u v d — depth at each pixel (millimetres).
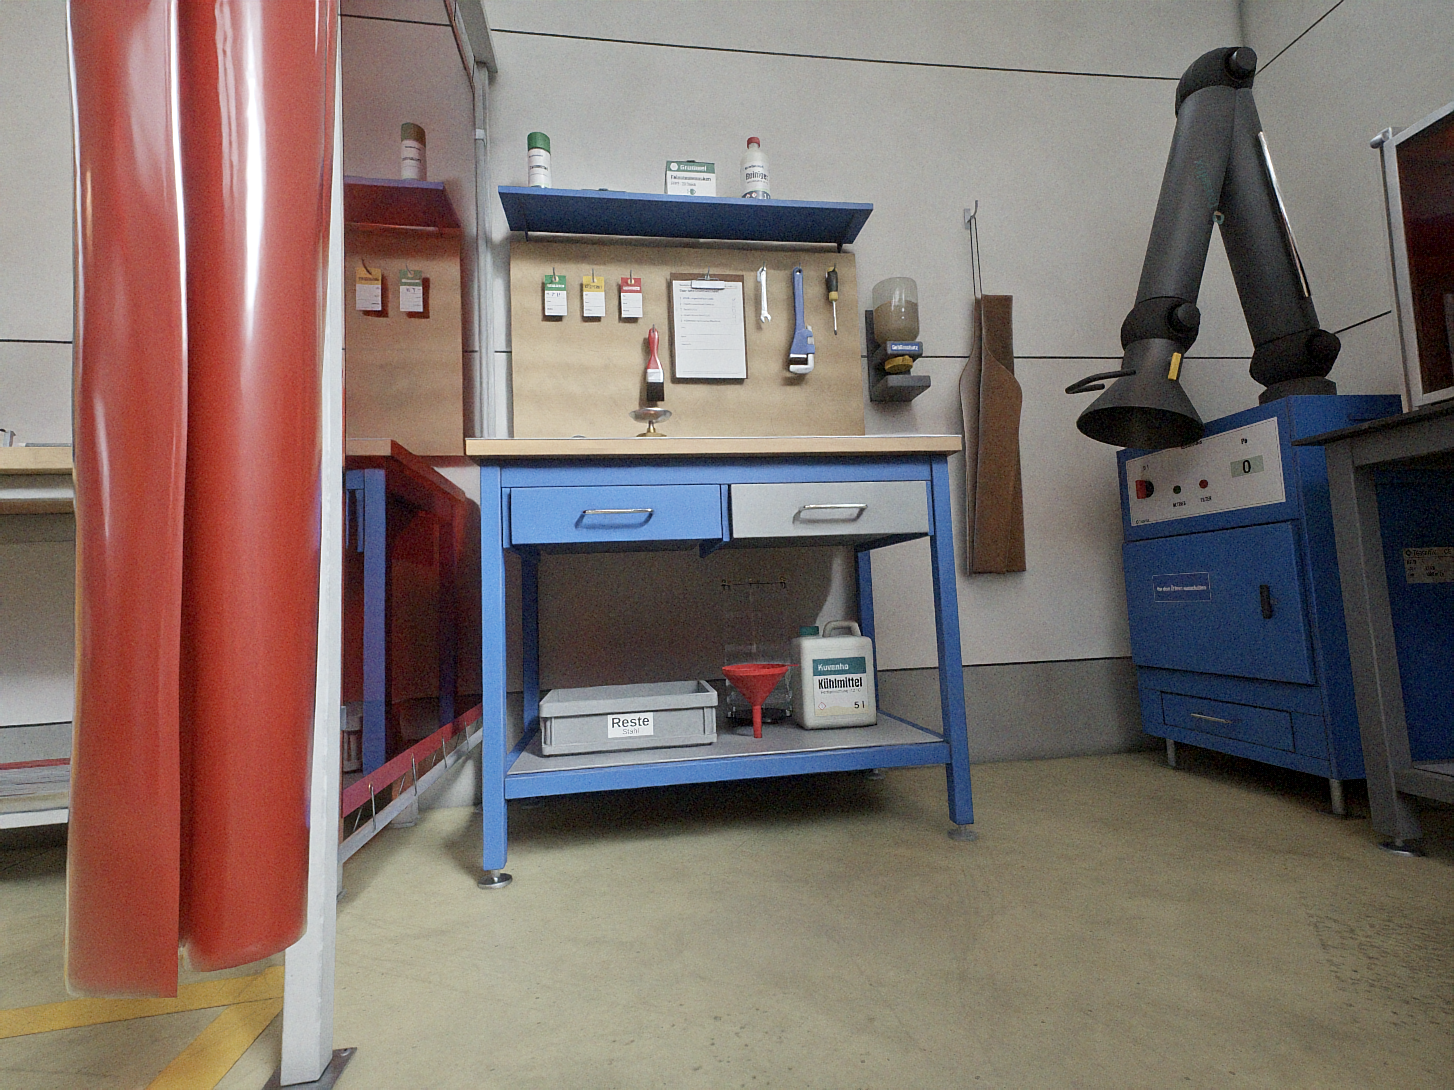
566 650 2052
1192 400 2435
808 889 1300
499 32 2193
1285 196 2439
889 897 1253
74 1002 1049
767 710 1965
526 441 1440
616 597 2087
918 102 2385
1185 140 1979
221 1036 937
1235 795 1791
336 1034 925
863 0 2388
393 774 1150
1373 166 2168
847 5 2378
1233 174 1979
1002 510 2161
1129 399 1807
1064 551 2314
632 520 1474
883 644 2195
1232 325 2485
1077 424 1982
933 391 2298
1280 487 1678
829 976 1002
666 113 2249
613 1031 896
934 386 2300
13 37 1990
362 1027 937
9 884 1565
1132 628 2137
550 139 2186
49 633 1868
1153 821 1611
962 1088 771
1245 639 1757
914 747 1538
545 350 2081
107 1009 1023
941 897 1245
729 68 2295
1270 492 1703
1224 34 2587
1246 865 1349
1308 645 1611
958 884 1298
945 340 2321
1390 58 2124
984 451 2215
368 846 1669
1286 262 1942
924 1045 844
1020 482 2260
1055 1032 861
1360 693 1438
